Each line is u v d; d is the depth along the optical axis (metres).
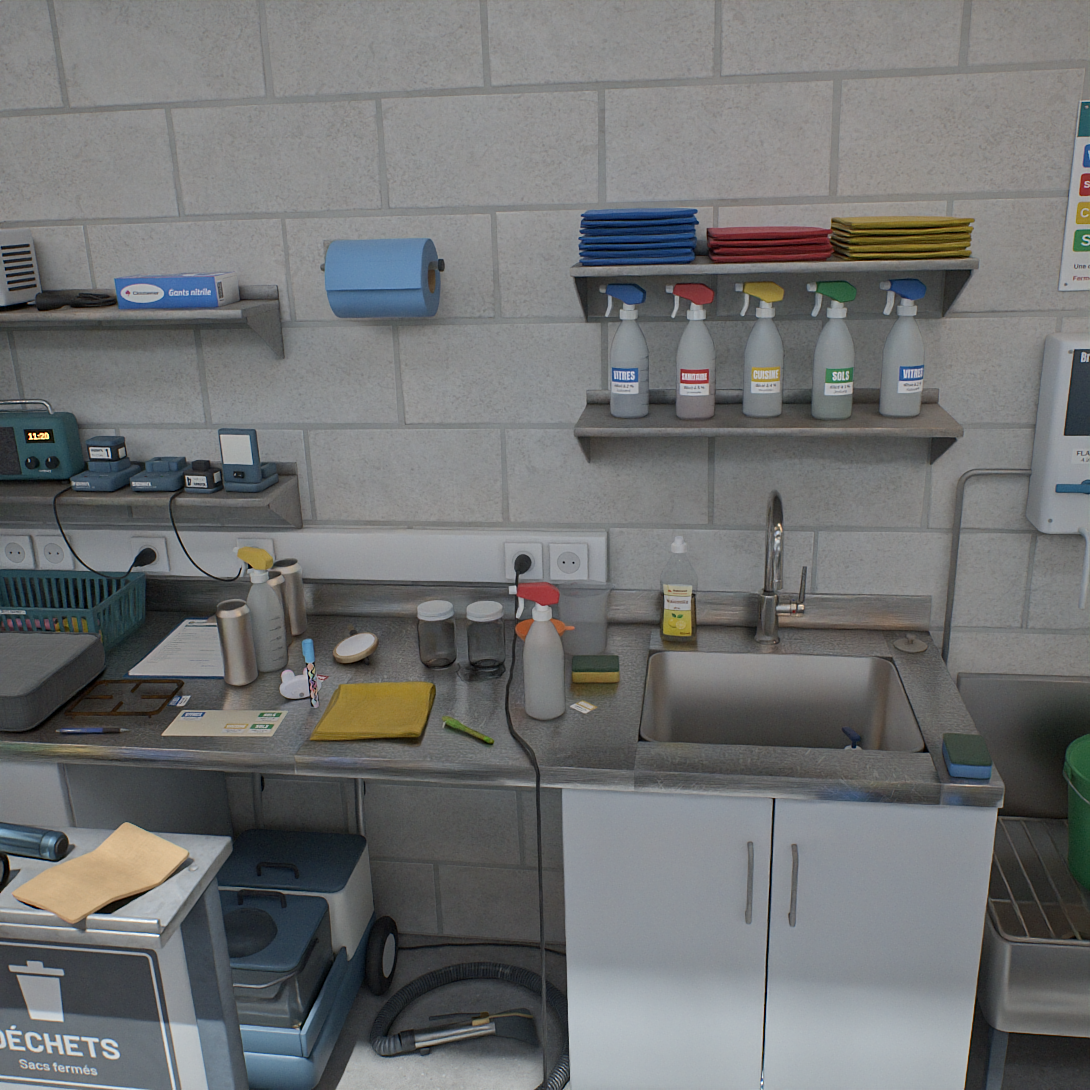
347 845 2.516
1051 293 2.078
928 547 2.270
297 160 2.198
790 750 1.848
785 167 2.074
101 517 2.525
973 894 1.799
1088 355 1.981
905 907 1.825
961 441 2.190
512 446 2.328
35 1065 1.113
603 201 2.142
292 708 2.057
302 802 2.700
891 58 1.988
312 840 2.540
